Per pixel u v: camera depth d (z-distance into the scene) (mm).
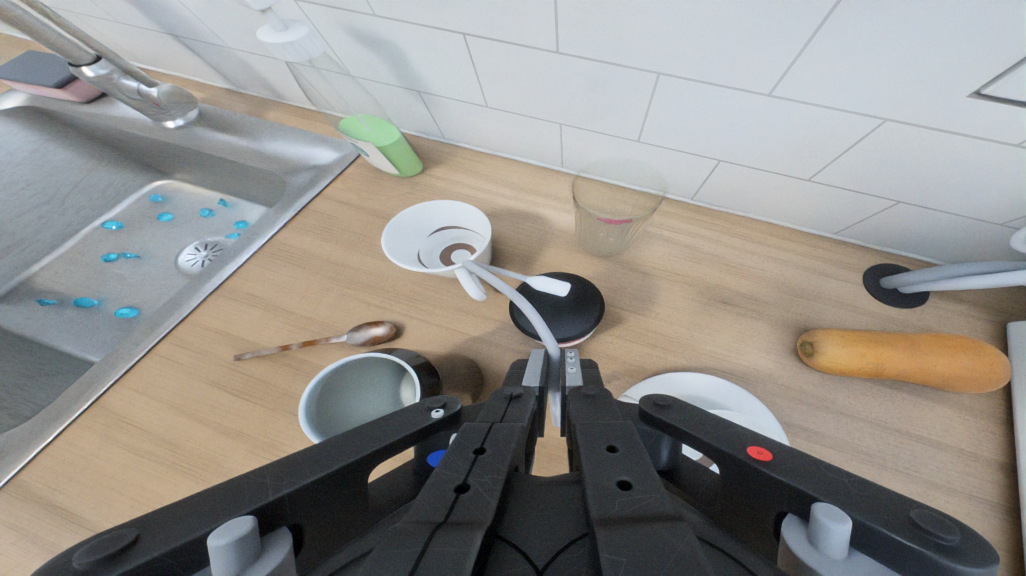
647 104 255
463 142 387
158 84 331
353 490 62
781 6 170
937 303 310
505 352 285
